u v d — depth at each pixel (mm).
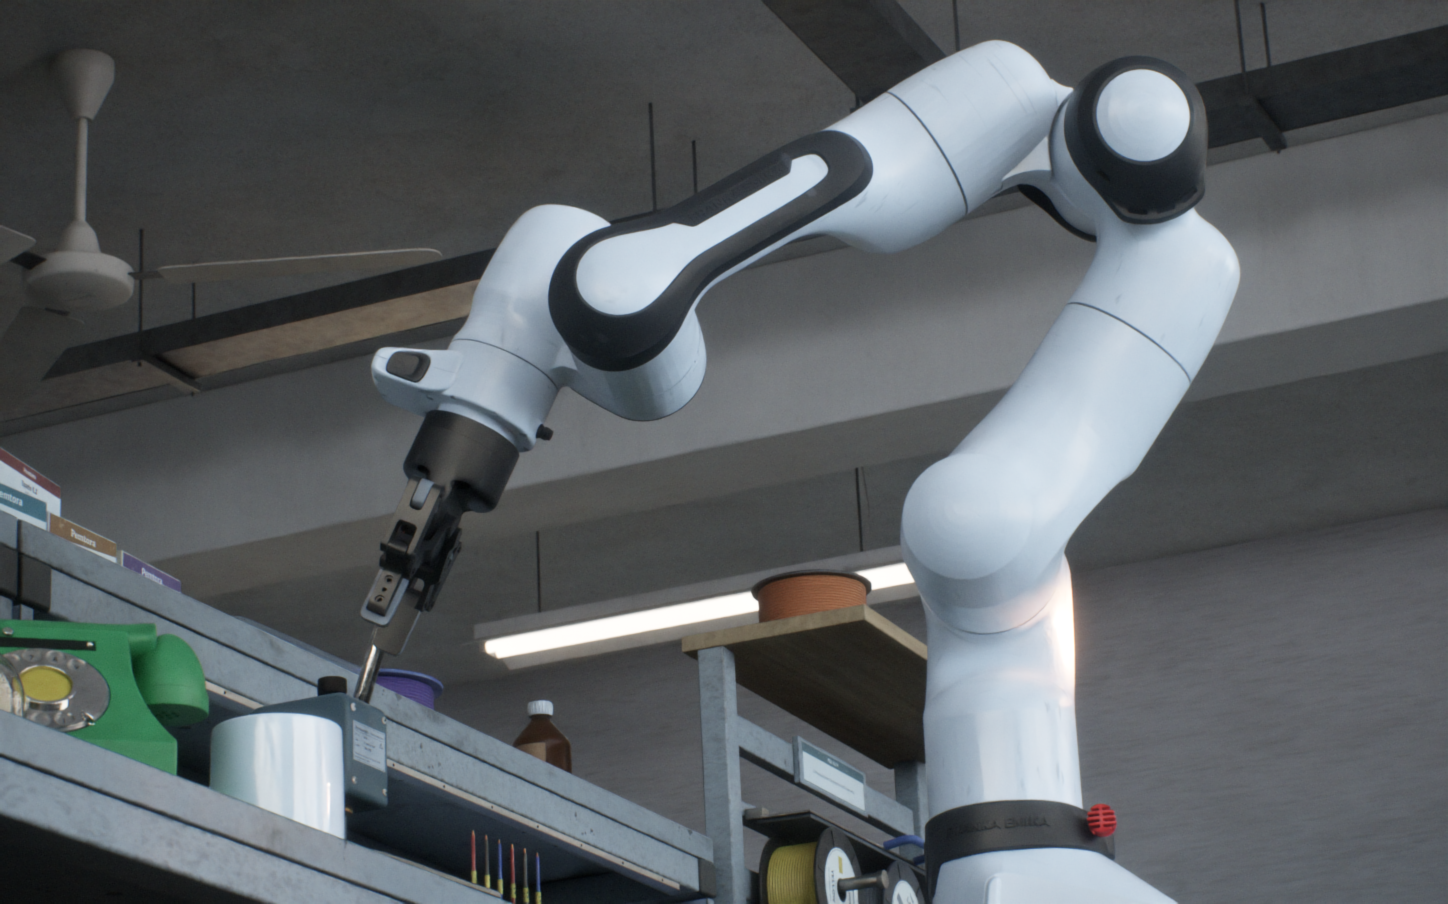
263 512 7891
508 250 2516
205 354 7114
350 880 2208
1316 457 8899
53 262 6208
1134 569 9660
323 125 6757
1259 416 8587
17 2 6215
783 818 4019
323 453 7868
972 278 7291
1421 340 7044
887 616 9942
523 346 2484
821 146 2460
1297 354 7084
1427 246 6877
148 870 2013
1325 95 6203
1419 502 9285
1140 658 9573
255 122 6729
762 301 7493
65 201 7033
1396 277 6885
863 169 2459
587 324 2398
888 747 4541
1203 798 9376
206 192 7026
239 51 6440
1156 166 2454
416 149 6881
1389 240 6915
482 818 3693
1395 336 7015
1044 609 2485
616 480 7610
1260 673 9412
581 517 7836
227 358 7141
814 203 2441
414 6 6304
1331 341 7024
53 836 1926
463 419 2468
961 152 2501
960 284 7299
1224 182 7108
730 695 4057
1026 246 7259
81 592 2857
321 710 2728
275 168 6933
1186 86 2466
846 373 7352
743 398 7442
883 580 8365
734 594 8363
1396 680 9244
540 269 2500
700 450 7456
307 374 7953
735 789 4019
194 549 7942
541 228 2516
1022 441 2442
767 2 5757
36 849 1952
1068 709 2436
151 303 7559
